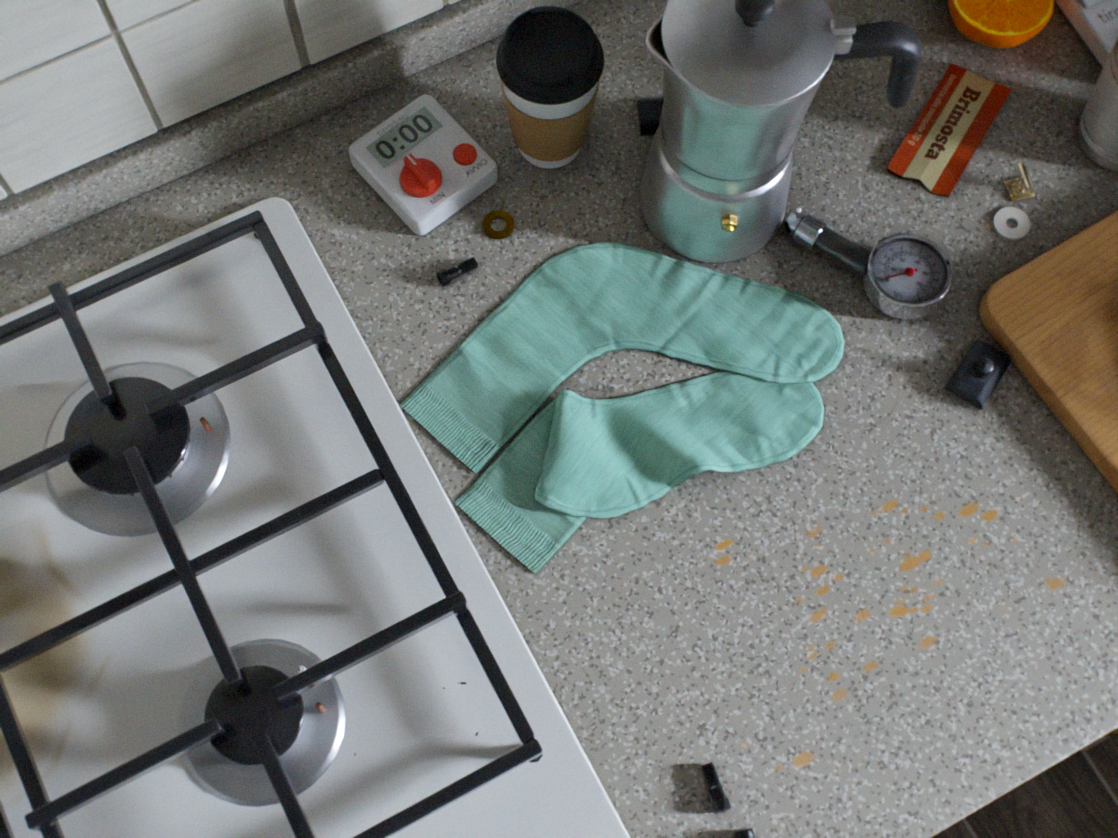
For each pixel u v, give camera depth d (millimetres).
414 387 863
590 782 770
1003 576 818
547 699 787
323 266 890
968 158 921
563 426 835
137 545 821
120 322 875
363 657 755
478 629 778
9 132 813
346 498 808
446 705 786
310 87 903
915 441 849
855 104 939
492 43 958
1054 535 827
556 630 807
